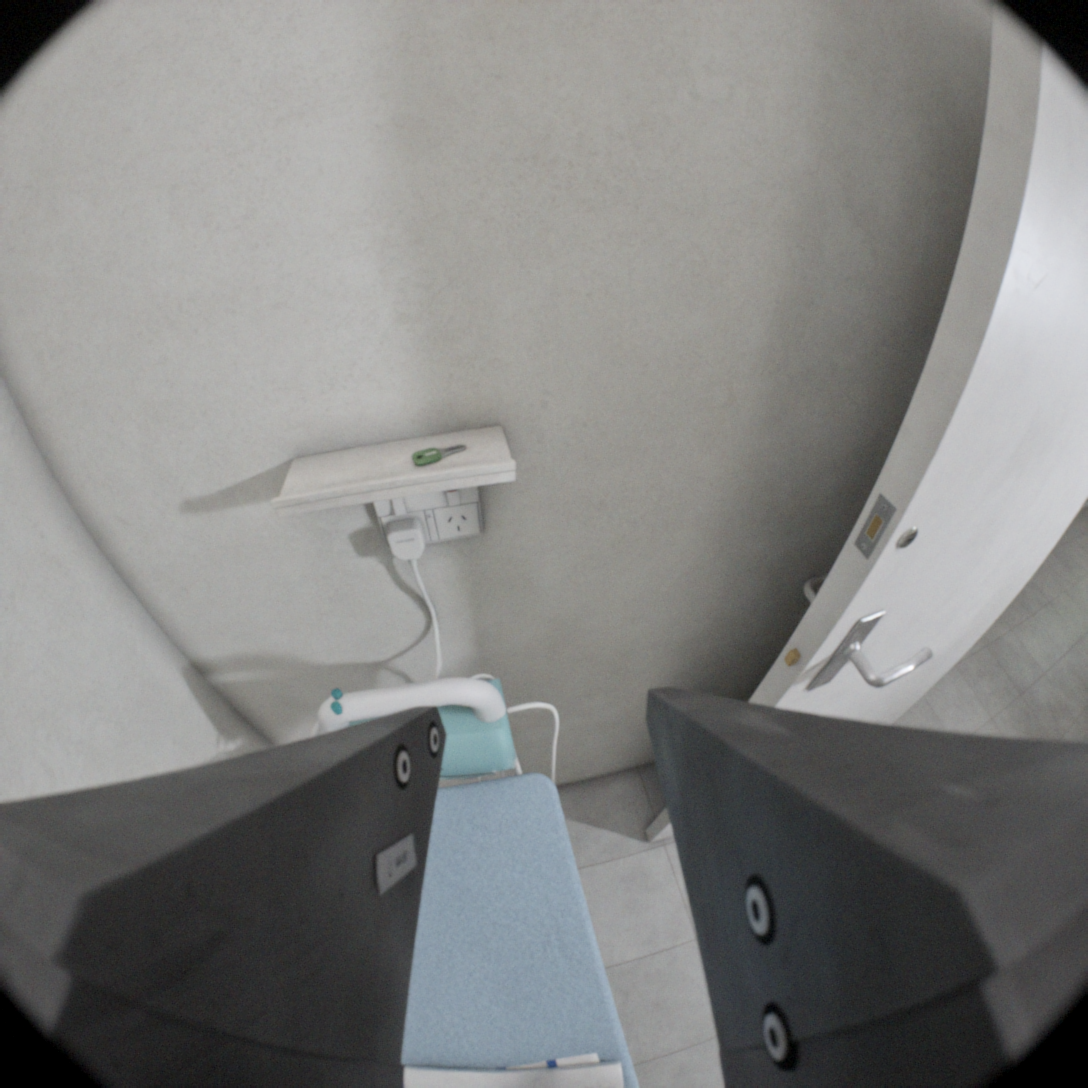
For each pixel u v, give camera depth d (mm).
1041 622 1594
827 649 449
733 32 225
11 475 275
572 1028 293
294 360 364
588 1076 246
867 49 222
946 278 419
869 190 337
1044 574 1844
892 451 311
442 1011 303
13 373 256
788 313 433
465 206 313
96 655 385
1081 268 170
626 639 788
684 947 914
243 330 331
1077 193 126
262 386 370
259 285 310
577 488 540
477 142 278
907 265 403
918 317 457
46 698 288
